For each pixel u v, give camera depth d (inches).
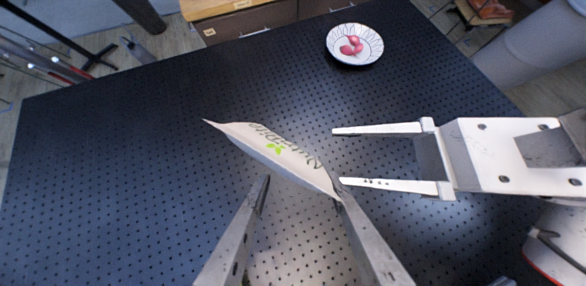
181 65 20.90
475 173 4.17
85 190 15.60
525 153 4.05
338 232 14.37
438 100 19.05
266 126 17.91
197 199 15.32
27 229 14.46
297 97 19.20
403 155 16.78
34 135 17.55
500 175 3.98
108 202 15.23
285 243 14.08
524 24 40.21
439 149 5.14
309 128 17.82
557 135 3.58
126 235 14.30
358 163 16.49
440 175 5.08
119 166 16.39
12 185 15.76
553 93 58.98
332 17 23.96
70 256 13.76
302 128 17.82
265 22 26.16
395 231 14.40
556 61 38.35
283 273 13.35
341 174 16.11
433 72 20.47
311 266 13.52
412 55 21.43
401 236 14.27
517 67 42.82
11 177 16.09
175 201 15.26
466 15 47.27
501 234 14.32
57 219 14.73
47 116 18.34
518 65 42.44
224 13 22.84
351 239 2.31
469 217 14.78
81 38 68.49
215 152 16.89
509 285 12.44
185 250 13.91
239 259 1.97
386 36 22.63
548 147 3.69
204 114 18.42
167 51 65.98
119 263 13.59
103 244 14.06
